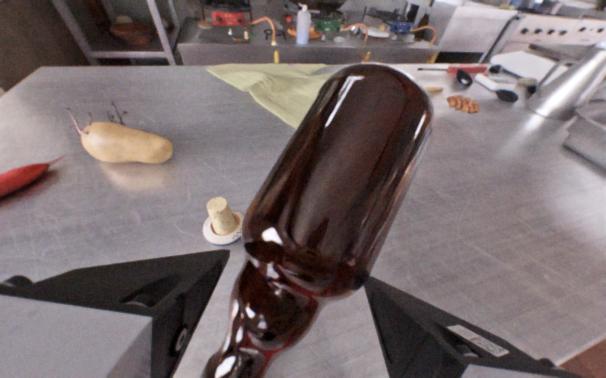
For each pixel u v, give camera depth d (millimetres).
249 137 355
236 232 219
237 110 408
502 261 244
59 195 248
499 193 320
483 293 217
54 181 260
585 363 940
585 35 2274
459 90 583
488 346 64
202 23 1636
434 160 360
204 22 1644
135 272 64
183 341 66
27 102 363
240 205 262
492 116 494
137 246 216
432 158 363
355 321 190
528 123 487
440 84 600
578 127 396
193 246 222
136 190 262
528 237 270
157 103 398
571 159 402
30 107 354
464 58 2458
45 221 225
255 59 1578
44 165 263
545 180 352
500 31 2067
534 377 52
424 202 294
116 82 437
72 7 1480
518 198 317
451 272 229
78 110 361
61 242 212
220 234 218
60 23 1347
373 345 179
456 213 286
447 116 473
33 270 193
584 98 477
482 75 623
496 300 214
